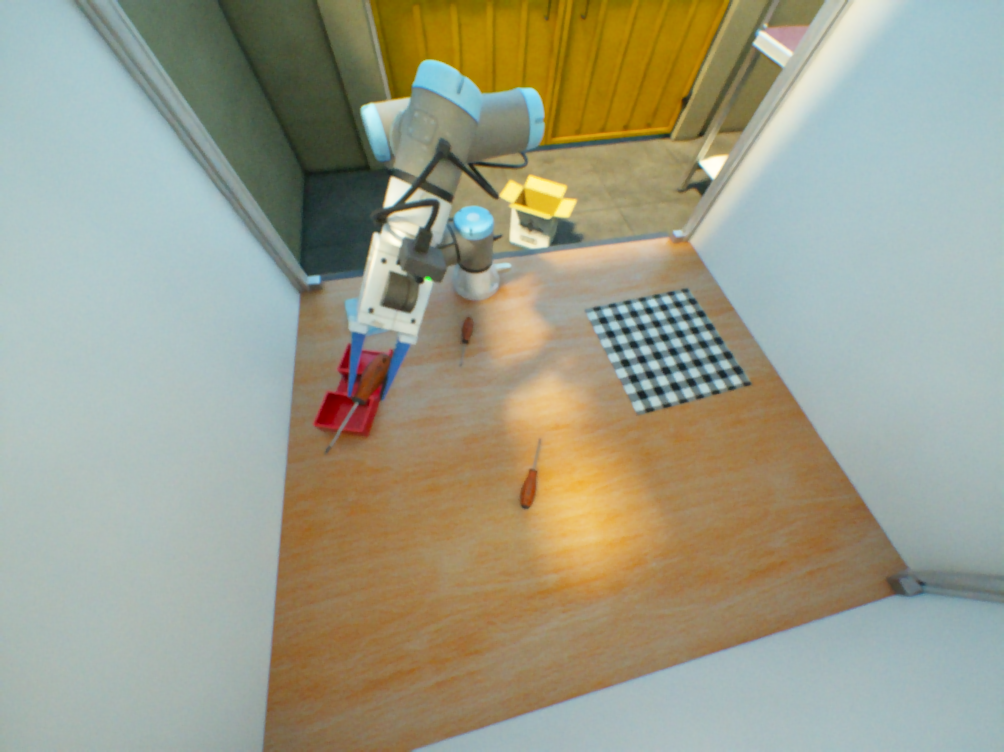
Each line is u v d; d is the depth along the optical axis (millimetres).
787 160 707
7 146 305
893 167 550
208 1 1592
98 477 331
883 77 543
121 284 390
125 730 317
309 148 2349
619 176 2639
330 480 653
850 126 595
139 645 342
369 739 488
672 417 745
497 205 2412
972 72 457
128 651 331
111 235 388
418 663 530
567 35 2143
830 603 592
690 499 665
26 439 283
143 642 346
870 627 515
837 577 611
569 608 572
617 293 909
